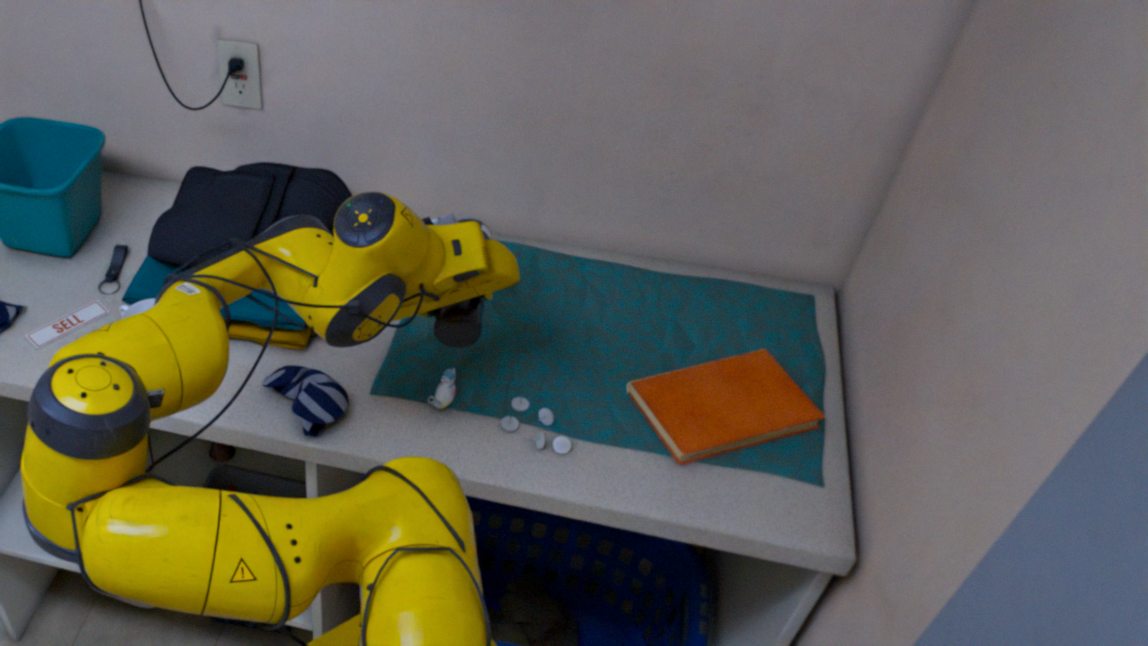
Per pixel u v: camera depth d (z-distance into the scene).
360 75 1.583
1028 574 0.613
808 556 1.266
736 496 1.319
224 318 1.556
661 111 1.484
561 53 1.465
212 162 1.787
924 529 1.090
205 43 1.622
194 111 1.721
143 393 0.874
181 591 0.840
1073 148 0.928
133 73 1.702
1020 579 0.621
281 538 0.850
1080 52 0.952
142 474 0.906
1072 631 0.554
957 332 1.108
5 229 1.663
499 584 2.274
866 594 1.223
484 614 0.861
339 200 1.613
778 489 1.325
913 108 1.378
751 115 1.449
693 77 1.435
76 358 0.875
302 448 1.403
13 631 2.192
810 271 1.600
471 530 0.928
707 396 1.407
